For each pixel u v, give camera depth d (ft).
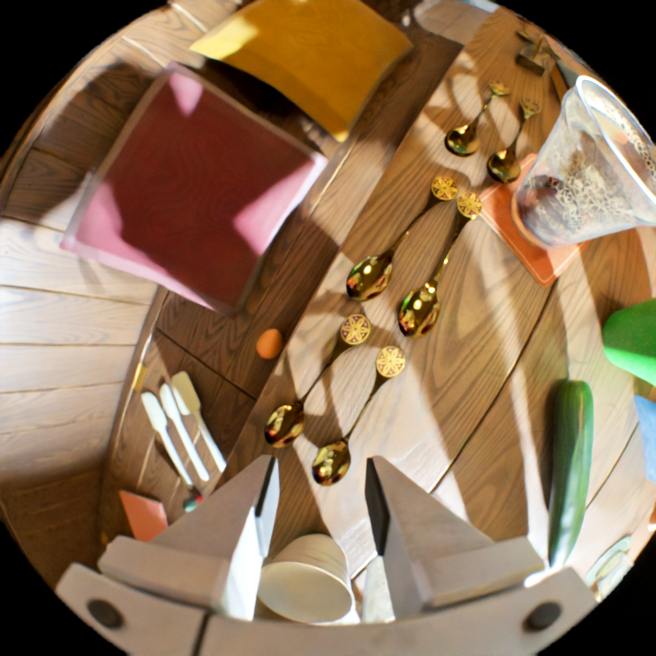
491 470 0.727
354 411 0.793
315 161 1.643
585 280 0.656
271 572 0.696
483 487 0.732
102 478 2.304
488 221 0.701
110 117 0.984
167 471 2.091
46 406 1.463
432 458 0.758
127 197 1.173
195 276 1.559
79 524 2.096
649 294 0.597
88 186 1.125
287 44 1.155
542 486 0.696
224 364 1.939
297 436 0.801
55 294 1.273
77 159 0.977
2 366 1.019
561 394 0.632
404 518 0.208
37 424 1.409
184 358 2.001
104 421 2.093
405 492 0.247
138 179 1.161
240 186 1.436
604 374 0.651
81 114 0.806
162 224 1.316
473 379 0.732
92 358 1.744
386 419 0.778
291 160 1.546
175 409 2.005
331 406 0.804
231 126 1.274
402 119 1.652
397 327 0.764
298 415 0.816
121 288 1.728
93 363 1.770
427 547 0.171
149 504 2.125
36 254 1.039
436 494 0.759
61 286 1.292
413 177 0.737
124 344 2.000
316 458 0.796
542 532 0.693
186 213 1.358
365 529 0.800
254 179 1.464
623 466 0.629
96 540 2.457
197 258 1.506
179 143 1.182
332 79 1.400
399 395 0.769
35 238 0.988
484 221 0.708
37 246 1.024
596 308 0.651
